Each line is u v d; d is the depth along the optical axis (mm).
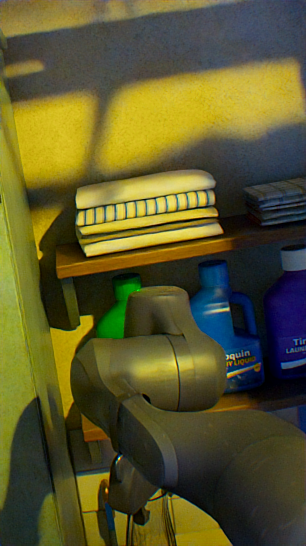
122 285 1422
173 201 1326
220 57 1513
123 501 895
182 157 1537
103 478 1600
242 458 586
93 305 1578
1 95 1260
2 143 1102
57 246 1546
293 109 1511
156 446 660
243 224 1415
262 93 1513
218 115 1524
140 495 907
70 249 1485
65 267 1338
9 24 1539
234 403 1353
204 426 647
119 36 1525
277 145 1520
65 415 1604
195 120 1528
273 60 1505
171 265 1558
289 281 1398
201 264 1427
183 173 1420
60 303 1583
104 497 1566
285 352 1398
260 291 1549
